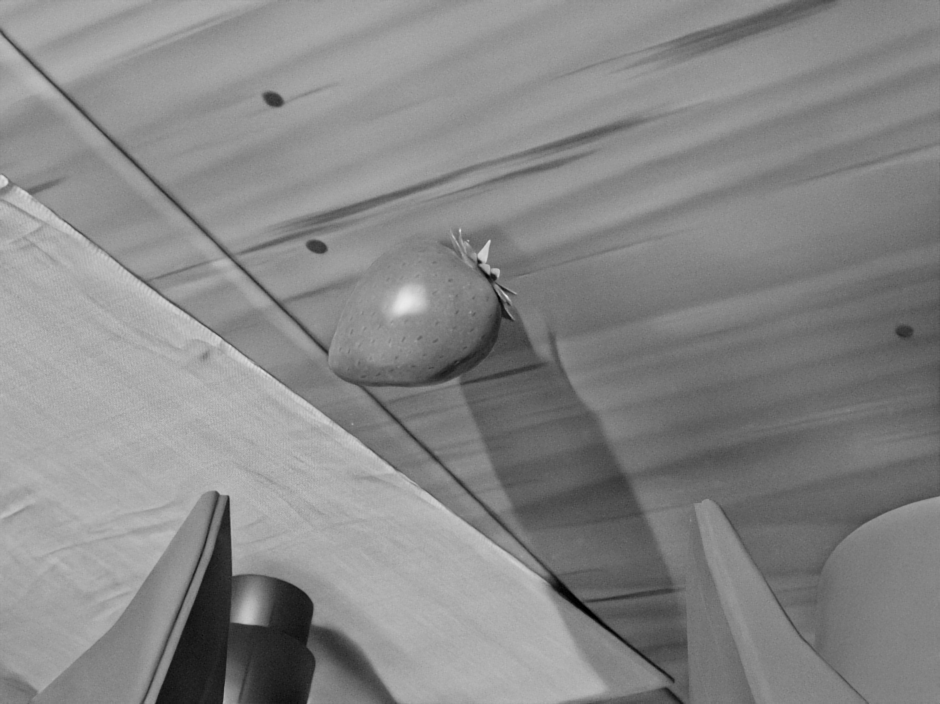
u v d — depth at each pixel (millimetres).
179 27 258
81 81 271
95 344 327
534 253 285
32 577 410
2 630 437
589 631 386
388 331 270
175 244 300
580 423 323
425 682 422
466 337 271
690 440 322
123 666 168
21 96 276
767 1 235
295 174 279
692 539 201
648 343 300
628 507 344
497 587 377
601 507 346
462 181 274
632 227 276
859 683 313
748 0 235
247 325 315
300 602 382
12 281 315
